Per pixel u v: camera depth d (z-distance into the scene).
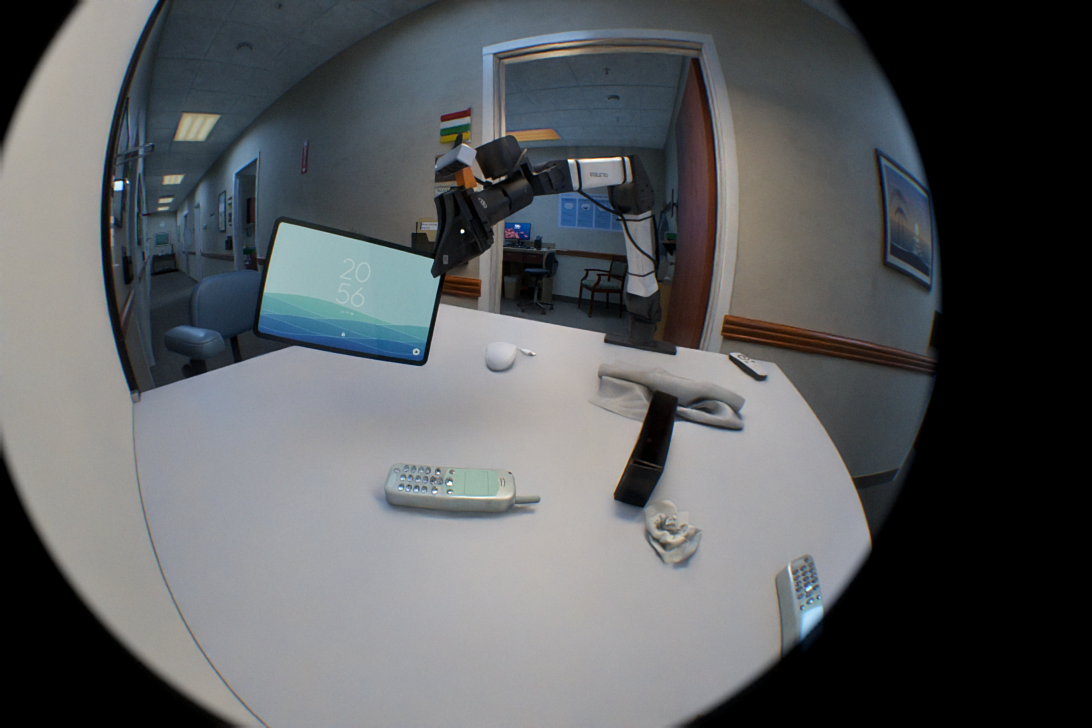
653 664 0.055
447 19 1.252
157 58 0.864
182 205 7.295
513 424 0.404
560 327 0.842
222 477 0.236
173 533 0.132
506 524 0.235
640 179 0.514
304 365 0.555
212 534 0.158
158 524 0.130
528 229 4.976
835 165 0.409
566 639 0.106
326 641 0.097
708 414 0.360
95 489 0.061
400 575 0.175
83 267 0.153
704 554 0.142
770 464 0.211
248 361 0.541
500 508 0.247
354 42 1.660
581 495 0.263
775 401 0.341
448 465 0.321
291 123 2.240
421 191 1.575
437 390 0.497
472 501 0.246
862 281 0.400
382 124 1.643
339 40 1.586
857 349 0.423
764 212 0.718
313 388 0.473
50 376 0.052
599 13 0.851
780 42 0.364
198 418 0.325
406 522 0.235
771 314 0.759
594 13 0.863
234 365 0.514
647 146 3.670
